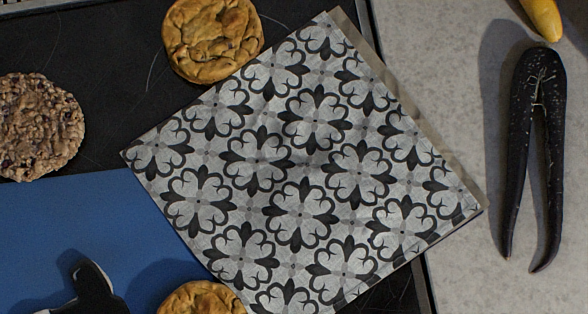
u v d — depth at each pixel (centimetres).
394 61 93.4
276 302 89.7
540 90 91.2
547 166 90.7
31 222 90.9
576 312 89.6
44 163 90.4
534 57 90.7
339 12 94.5
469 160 91.9
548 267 90.3
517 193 89.7
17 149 90.4
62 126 90.9
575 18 94.2
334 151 91.5
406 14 94.2
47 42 94.2
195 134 92.3
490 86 93.1
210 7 92.6
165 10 94.7
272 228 90.1
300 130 92.4
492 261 90.3
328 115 92.7
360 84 93.2
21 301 89.7
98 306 88.7
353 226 89.7
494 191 91.4
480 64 93.4
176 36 92.0
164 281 90.1
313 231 89.6
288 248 89.8
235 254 90.5
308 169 90.6
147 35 94.3
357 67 93.4
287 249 89.8
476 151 92.0
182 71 92.5
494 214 91.0
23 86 91.9
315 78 93.3
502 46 93.7
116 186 91.5
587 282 90.0
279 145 92.1
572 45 93.7
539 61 90.7
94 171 92.1
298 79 93.2
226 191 91.4
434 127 92.4
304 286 89.9
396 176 91.3
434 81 93.1
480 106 92.7
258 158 92.0
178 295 87.9
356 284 90.0
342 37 93.9
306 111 92.7
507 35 93.9
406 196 90.9
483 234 90.7
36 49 94.0
